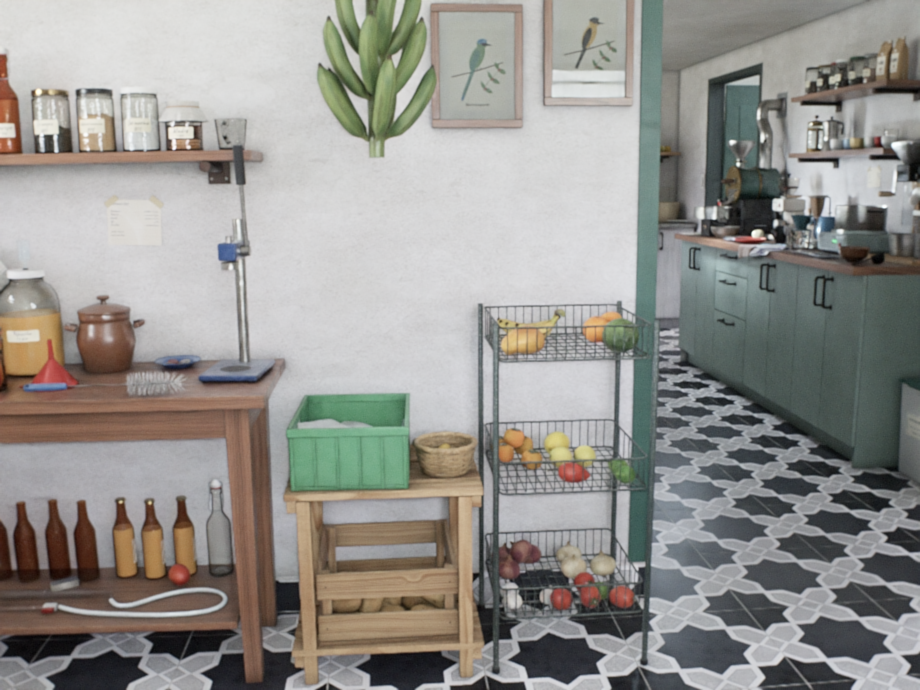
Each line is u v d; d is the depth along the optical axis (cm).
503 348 220.6
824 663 230.5
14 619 221.2
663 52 659.6
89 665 233.0
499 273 251.0
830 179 509.6
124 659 236.2
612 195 249.5
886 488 361.3
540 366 256.9
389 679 227.0
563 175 247.5
